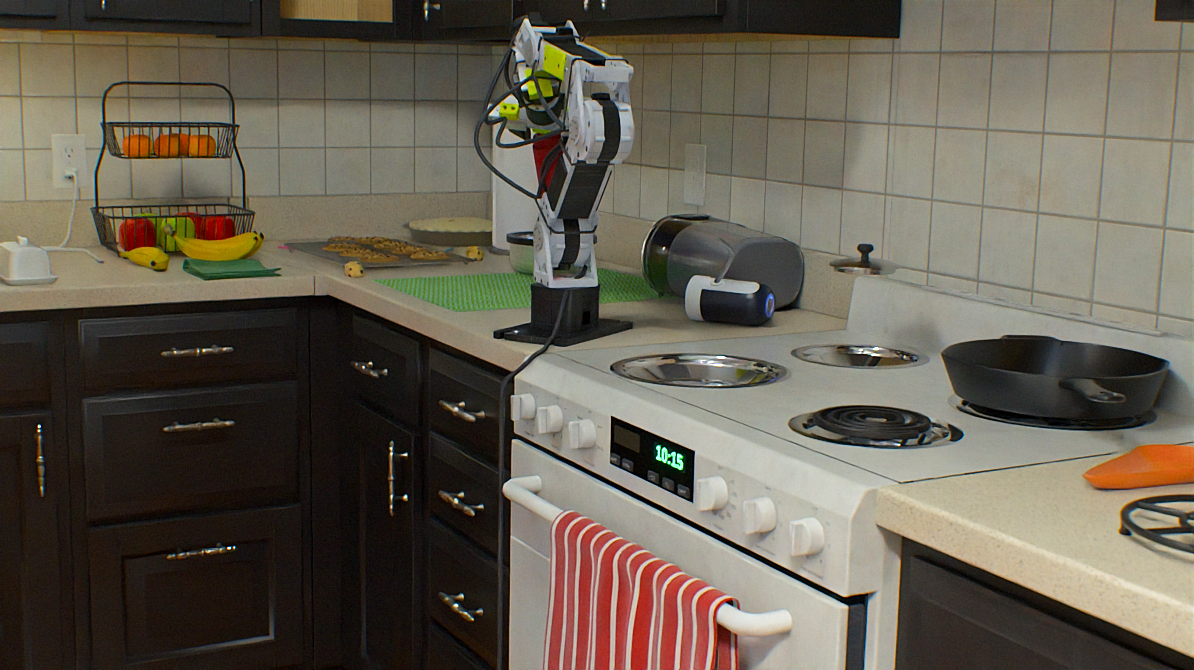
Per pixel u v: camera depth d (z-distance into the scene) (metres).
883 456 1.587
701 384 2.091
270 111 3.443
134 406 2.789
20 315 2.684
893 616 1.510
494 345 2.241
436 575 2.540
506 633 2.301
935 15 2.276
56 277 2.715
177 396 2.827
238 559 2.931
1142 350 1.880
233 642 2.956
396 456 2.616
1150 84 1.930
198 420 2.846
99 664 2.830
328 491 3.017
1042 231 2.111
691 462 1.712
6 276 2.720
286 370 2.919
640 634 1.705
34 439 2.710
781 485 1.565
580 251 2.262
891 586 1.502
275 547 2.959
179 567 2.877
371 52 3.535
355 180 3.565
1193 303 1.893
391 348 2.665
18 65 3.175
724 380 2.110
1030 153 2.122
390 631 2.764
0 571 2.720
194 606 2.902
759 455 1.617
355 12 3.494
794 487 1.548
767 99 2.674
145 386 2.809
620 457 1.860
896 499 1.443
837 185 2.512
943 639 1.416
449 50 3.625
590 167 2.162
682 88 2.920
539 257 2.280
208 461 2.868
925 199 2.324
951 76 2.254
